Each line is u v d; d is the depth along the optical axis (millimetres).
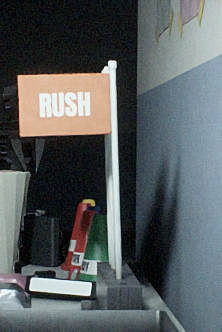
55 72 10761
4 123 2026
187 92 1426
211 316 1208
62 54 10773
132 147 10851
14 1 10724
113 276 1285
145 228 2011
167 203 1651
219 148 1160
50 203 10807
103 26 10795
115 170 1262
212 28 1215
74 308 1437
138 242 2160
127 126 10841
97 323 1166
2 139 2041
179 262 1498
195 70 1351
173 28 1589
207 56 1251
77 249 1667
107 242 1562
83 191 10828
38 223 1924
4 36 10726
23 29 10738
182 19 1476
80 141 10811
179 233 1501
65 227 10825
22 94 1255
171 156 1603
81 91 1260
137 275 1670
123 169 10851
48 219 1905
